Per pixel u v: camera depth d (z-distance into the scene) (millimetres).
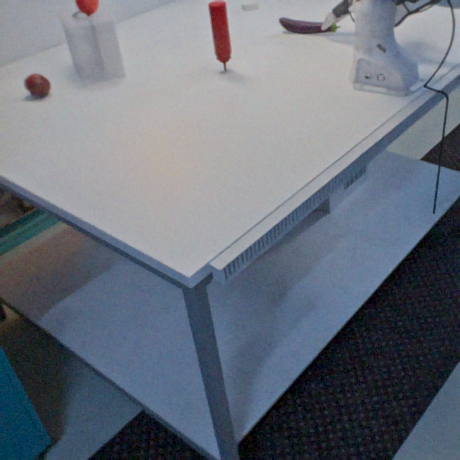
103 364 1779
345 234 2209
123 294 2022
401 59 1597
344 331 2120
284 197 1247
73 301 2010
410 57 1623
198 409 1628
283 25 2040
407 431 1782
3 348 2164
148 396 1674
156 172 1363
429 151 3083
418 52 1843
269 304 1938
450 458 1706
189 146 1452
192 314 1157
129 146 1472
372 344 2063
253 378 1701
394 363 1991
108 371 1756
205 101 1655
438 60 1782
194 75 1810
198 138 1482
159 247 1138
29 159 1451
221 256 1109
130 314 1942
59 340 1871
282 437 1793
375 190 2430
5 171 1412
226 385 1687
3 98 1763
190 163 1386
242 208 1225
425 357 2003
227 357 1770
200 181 1320
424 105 1580
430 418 1816
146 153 1438
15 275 2141
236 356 1770
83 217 1236
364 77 1642
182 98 1681
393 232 2200
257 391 1663
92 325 1913
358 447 1750
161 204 1256
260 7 2318
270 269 2077
